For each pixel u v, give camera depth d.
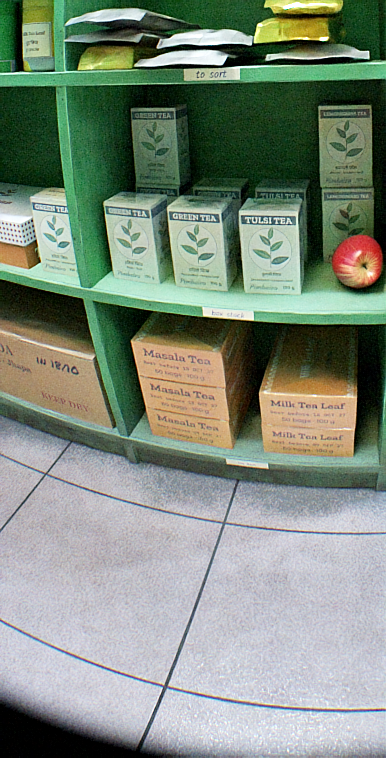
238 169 0.828
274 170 0.821
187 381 0.601
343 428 0.577
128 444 0.598
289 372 0.641
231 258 0.642
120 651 0.195
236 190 0.718
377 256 0.595
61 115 0.583
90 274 0.596
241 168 0.828
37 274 0.615
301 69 0.540
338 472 0.554
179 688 0.148
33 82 0.585
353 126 0.693
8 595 0.231
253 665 0.205
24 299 0.772
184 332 0.643
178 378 0.602
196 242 0.613
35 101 0.877
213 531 0.464
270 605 0.319
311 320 0.549
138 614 0.272
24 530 0.377
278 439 0.588
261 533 0.465
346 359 0.671
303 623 0.285
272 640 0.253
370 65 0.531
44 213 0.625
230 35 0.569
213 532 0.461
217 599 0.324
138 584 0.331
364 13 0.793
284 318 0.553
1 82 0.593
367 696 0.144
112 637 0.217
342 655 0.223
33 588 0.264
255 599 0.329
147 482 0.560
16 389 0.641
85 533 0.411
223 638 0.251
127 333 0.676
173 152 0.727
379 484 0.549
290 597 0.335
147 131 0.730
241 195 0.721
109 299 0.584
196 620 0.279
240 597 0.331
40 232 0.627
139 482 0.557
